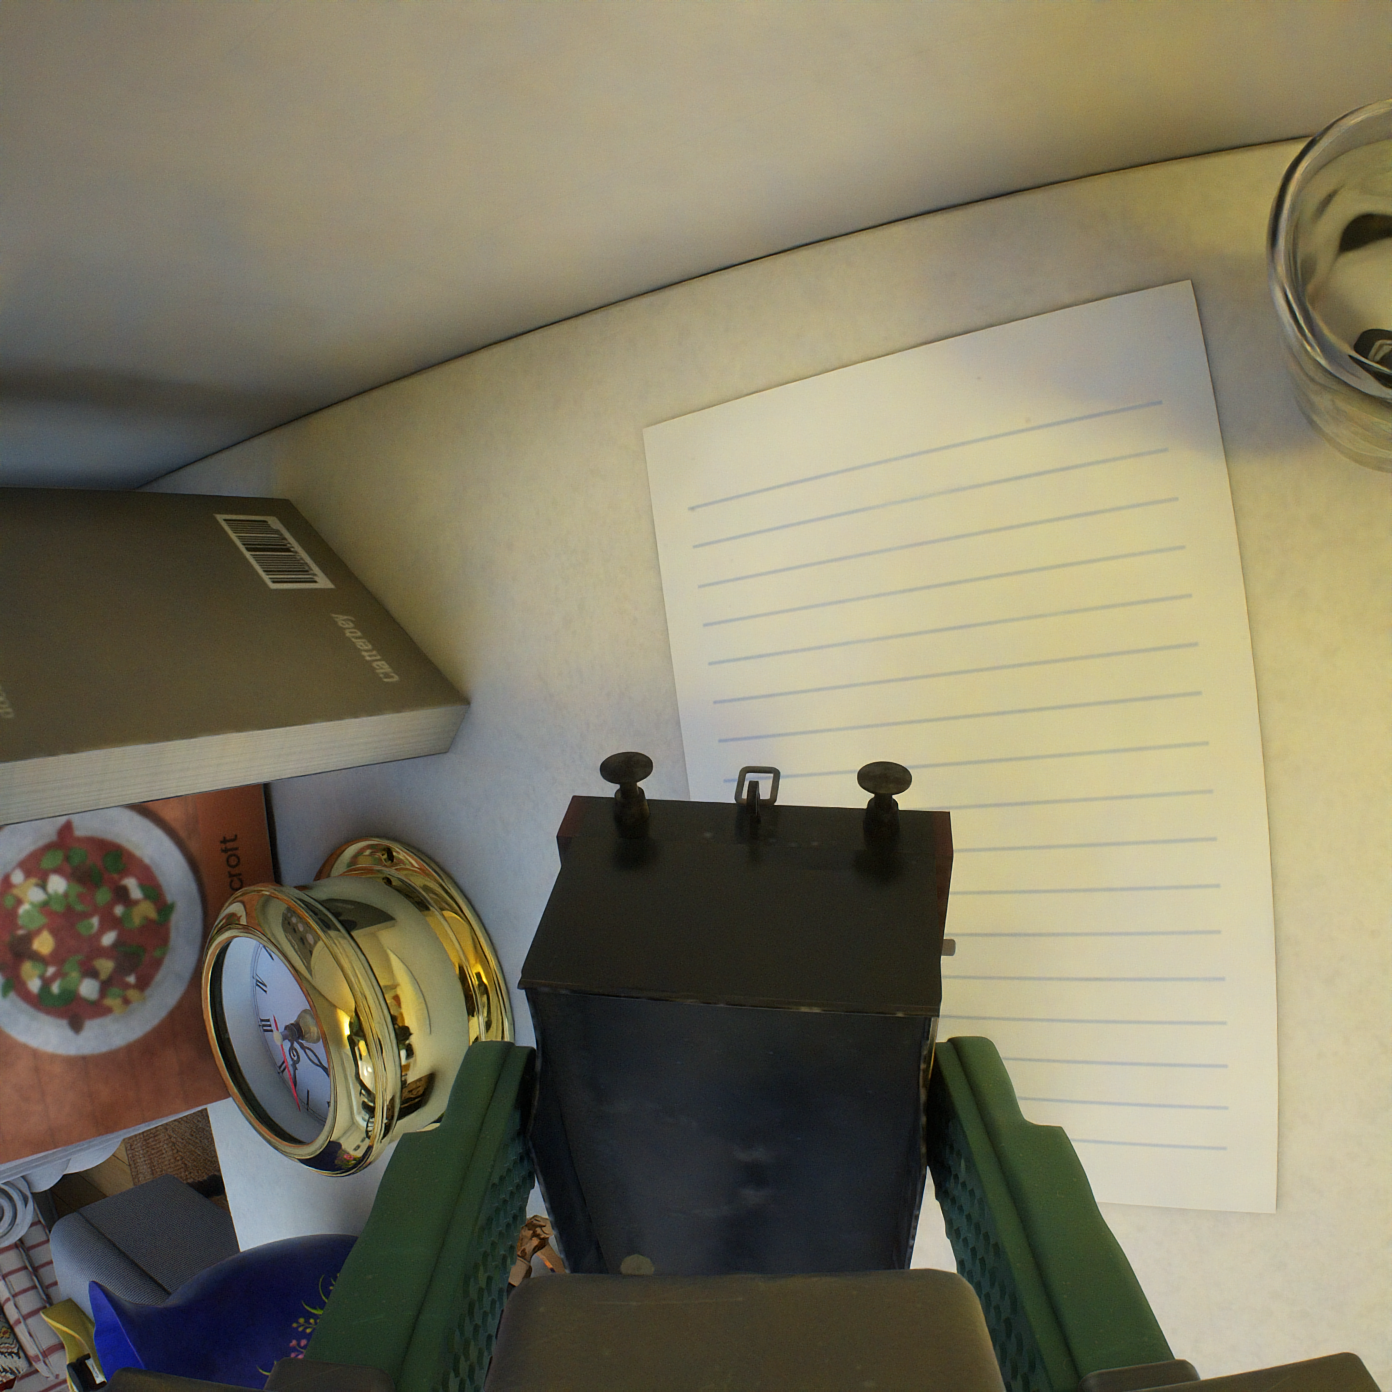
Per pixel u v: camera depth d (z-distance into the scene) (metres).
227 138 0.162
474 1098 0.138
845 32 0.151
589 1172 0.163
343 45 0.140
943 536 0.235
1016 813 0.232
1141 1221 0.224
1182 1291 0.219
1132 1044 0.221
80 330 0.242
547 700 0.310
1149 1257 0.223
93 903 0.344
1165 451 0.205
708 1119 0.148
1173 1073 0.216
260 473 0.385
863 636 0.249
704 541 0.271
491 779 0.327
